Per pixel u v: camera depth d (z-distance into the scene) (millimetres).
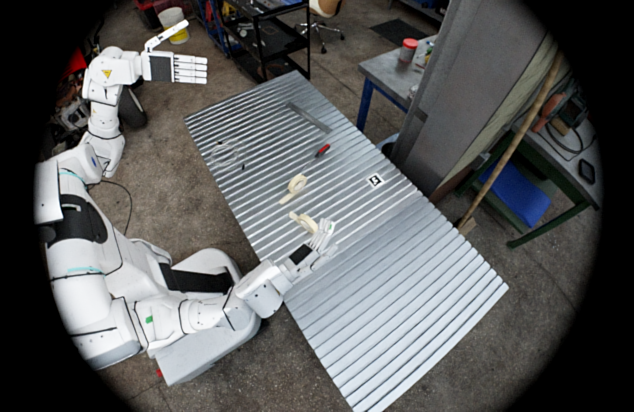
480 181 1748
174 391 1256
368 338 788
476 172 1656
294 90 1365
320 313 825
